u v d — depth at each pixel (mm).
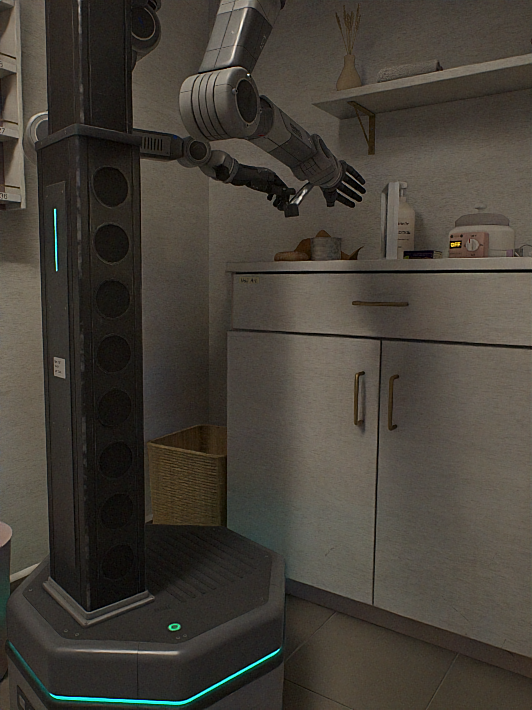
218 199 1952
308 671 1224
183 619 971
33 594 1044
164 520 1741
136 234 952
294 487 1436
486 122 1466
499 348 1142
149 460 1746
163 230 1808
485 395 1164
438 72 1353
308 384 1389
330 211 1727
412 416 1252
